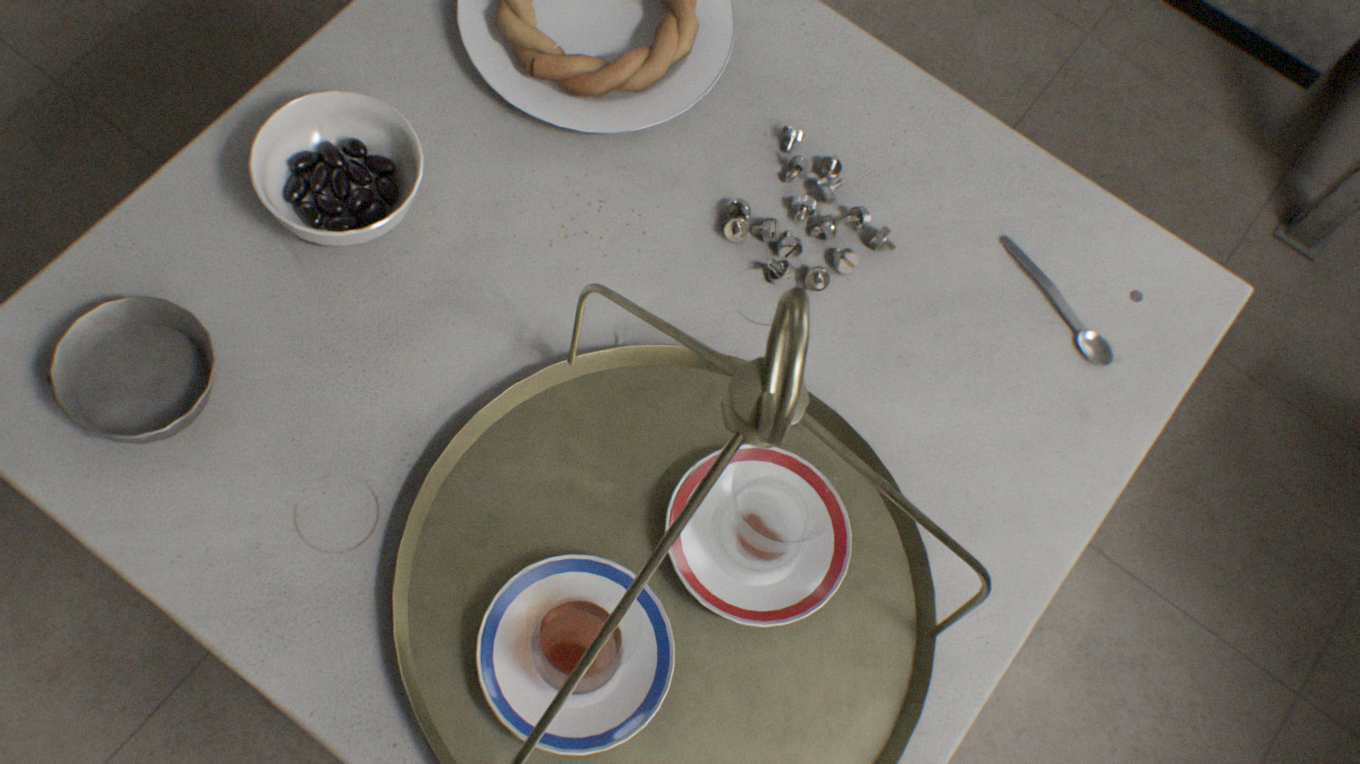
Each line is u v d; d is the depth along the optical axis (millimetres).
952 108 908
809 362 821
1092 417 826
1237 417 1654
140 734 1380
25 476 745
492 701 701
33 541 1446
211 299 797
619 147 869
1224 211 1773
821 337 829
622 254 838
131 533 738
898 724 734
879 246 854
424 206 837
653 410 794
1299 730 1506
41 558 1440
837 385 817
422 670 720
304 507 753
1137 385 838
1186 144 1810
